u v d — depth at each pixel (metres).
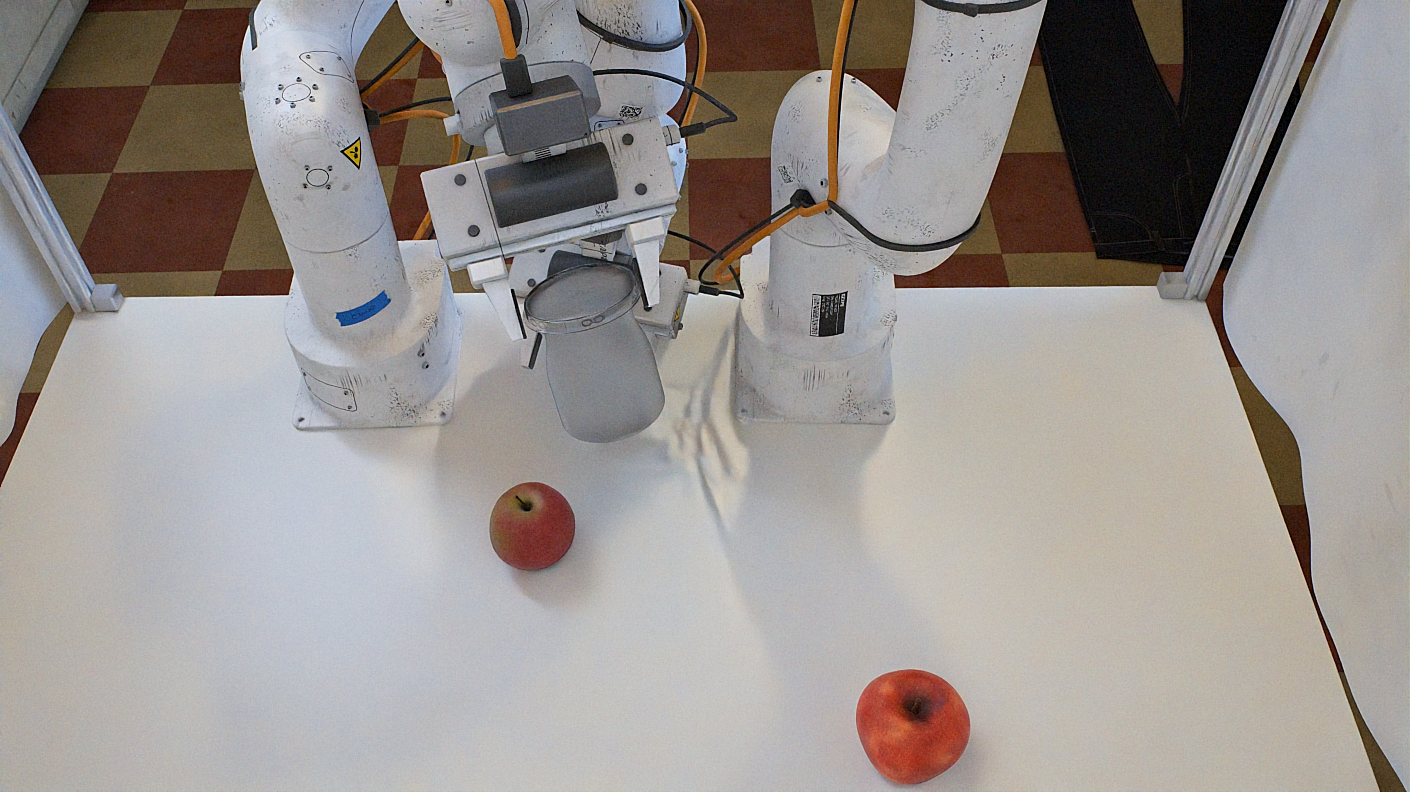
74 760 0.842
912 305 1.105
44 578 0.935
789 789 0.825
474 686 0.875
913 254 0.792
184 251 2.466
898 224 0.771
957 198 0.760
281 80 0.856
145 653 0.894
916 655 0.886
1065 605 0.911
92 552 0.949
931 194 0.752
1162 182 2.556
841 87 0.775
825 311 0.952
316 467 0.999
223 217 2.528
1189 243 2.439
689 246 2.457
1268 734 0.845
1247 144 0.973
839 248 0.904
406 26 2.948
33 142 2.692
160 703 0.869
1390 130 0.834
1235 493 0.972
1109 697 0.864
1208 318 1.091
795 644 0.893
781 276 0.947
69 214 2.541
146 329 1.097
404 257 1.042
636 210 0.680
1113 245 2.437
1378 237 0.867
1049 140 2.653
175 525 0.964
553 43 0.658
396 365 0.980
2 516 0.971
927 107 0.707
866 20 2.941
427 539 0.954
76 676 0.883
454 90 0.671
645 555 0.942
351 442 1.014
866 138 0.809
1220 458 0.994
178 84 2.816
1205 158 2.604
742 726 0.854
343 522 0.965
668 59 0.878
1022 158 2.616
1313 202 0.930
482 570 0.936
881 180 0.761
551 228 0.668
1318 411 0.965
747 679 0.876
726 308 1.105
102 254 2.464
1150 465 0.990
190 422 1.030
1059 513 0.962
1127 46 2.860
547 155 0.660
